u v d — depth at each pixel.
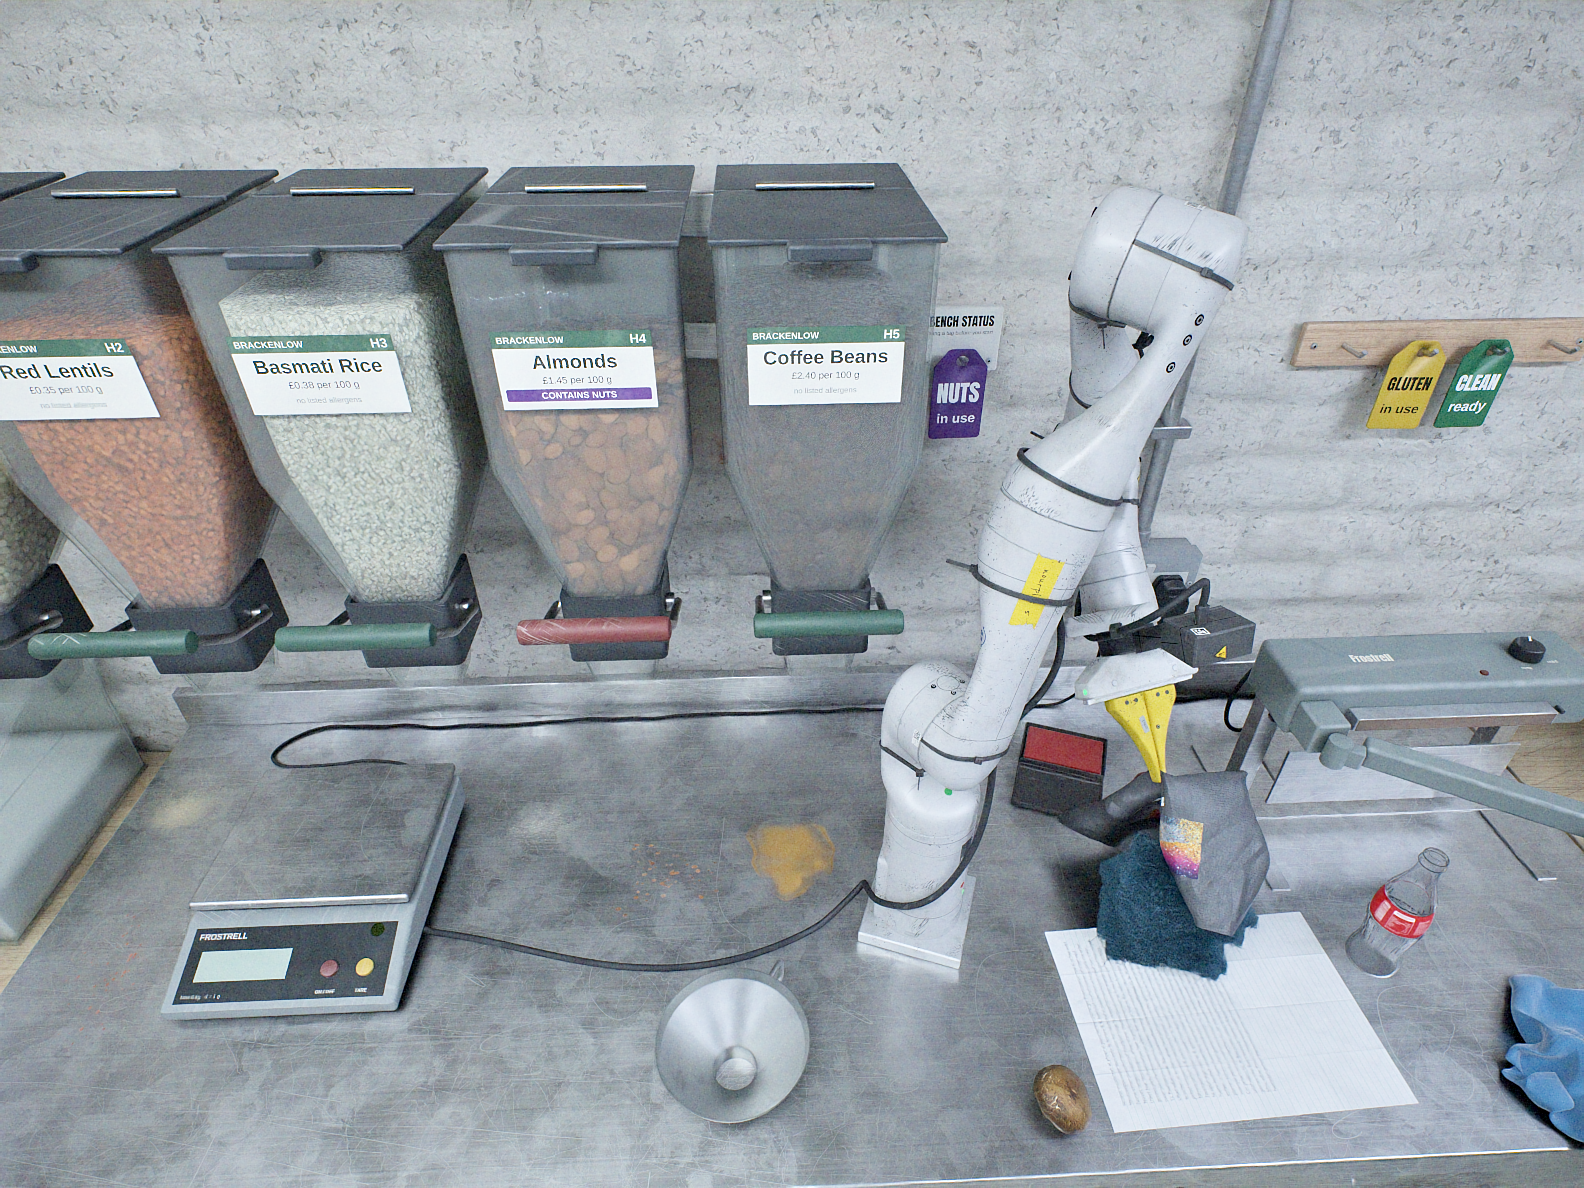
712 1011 0.879
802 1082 0.871
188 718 1.257
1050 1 0.824
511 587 1.186
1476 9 0.845
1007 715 0.785
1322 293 1.001
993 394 1.050
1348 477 1.143
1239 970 0.964
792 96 0.862
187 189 0.763
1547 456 1.138
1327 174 0.924
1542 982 0.941
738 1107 0.807
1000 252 0.960
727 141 0.878
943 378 0.998
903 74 0.856
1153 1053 0.892
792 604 0.824
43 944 0.992
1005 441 1.087
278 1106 0.853
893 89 0.863
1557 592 1.263
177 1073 0.879
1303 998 0.938
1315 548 1.202
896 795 0.876
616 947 0.988
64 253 0.620
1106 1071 0.878
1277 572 1.225
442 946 0.989
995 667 0.755
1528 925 1.008
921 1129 0.836
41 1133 0.834
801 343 0.684
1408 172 0.925
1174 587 1.135
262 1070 0.881
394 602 0.808
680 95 0.859
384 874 0.979
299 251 0.611
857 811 1.142
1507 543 1.213
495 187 0.767
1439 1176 0.873
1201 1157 0.816
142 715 1.282
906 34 0.834
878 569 1.201
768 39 0.833
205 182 0.785
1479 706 0.987
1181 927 0.922
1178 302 0.631
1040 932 1.002
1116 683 0.924
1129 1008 0.930
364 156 0.876
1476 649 1.023
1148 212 0.634
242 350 0.668
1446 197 0.945
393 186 0.745
